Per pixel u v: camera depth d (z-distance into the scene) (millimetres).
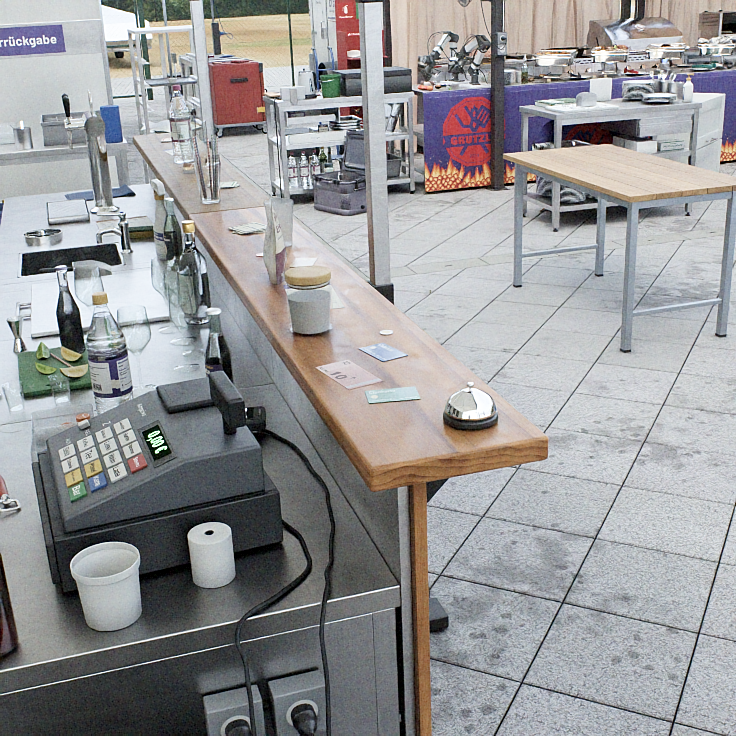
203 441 1609
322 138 8474
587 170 5223
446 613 2887
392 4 10338
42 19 7923
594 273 6221
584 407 4337
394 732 1631
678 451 3902
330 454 1867
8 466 1972
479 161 8801
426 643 1559
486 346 5102
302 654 1518
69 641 1428
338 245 7200
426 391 1650
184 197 3283
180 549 1585
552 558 3224
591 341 5108
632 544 3285
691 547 3250
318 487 1838
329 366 1774
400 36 10279
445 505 3581
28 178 8293
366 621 1534
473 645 2821
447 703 2597
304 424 2061
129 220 4062
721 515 3431
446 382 1683
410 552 1514
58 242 3755
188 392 1773
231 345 2588
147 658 1436
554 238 7134
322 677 1514
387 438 1486
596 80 7541
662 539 3303
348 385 1687
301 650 1515
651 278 6113
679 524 3388
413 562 1509
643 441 4006
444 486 3715
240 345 2585
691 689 2606
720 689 2601
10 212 4324
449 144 8660
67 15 7971
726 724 2478
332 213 8200
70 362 2486
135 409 1770
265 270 2394
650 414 4241
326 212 8258
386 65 11137
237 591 1531
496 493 3649
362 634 1540
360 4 2345
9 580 1585
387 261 2562
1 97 8015
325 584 1521
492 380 4671
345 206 8067
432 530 3420
